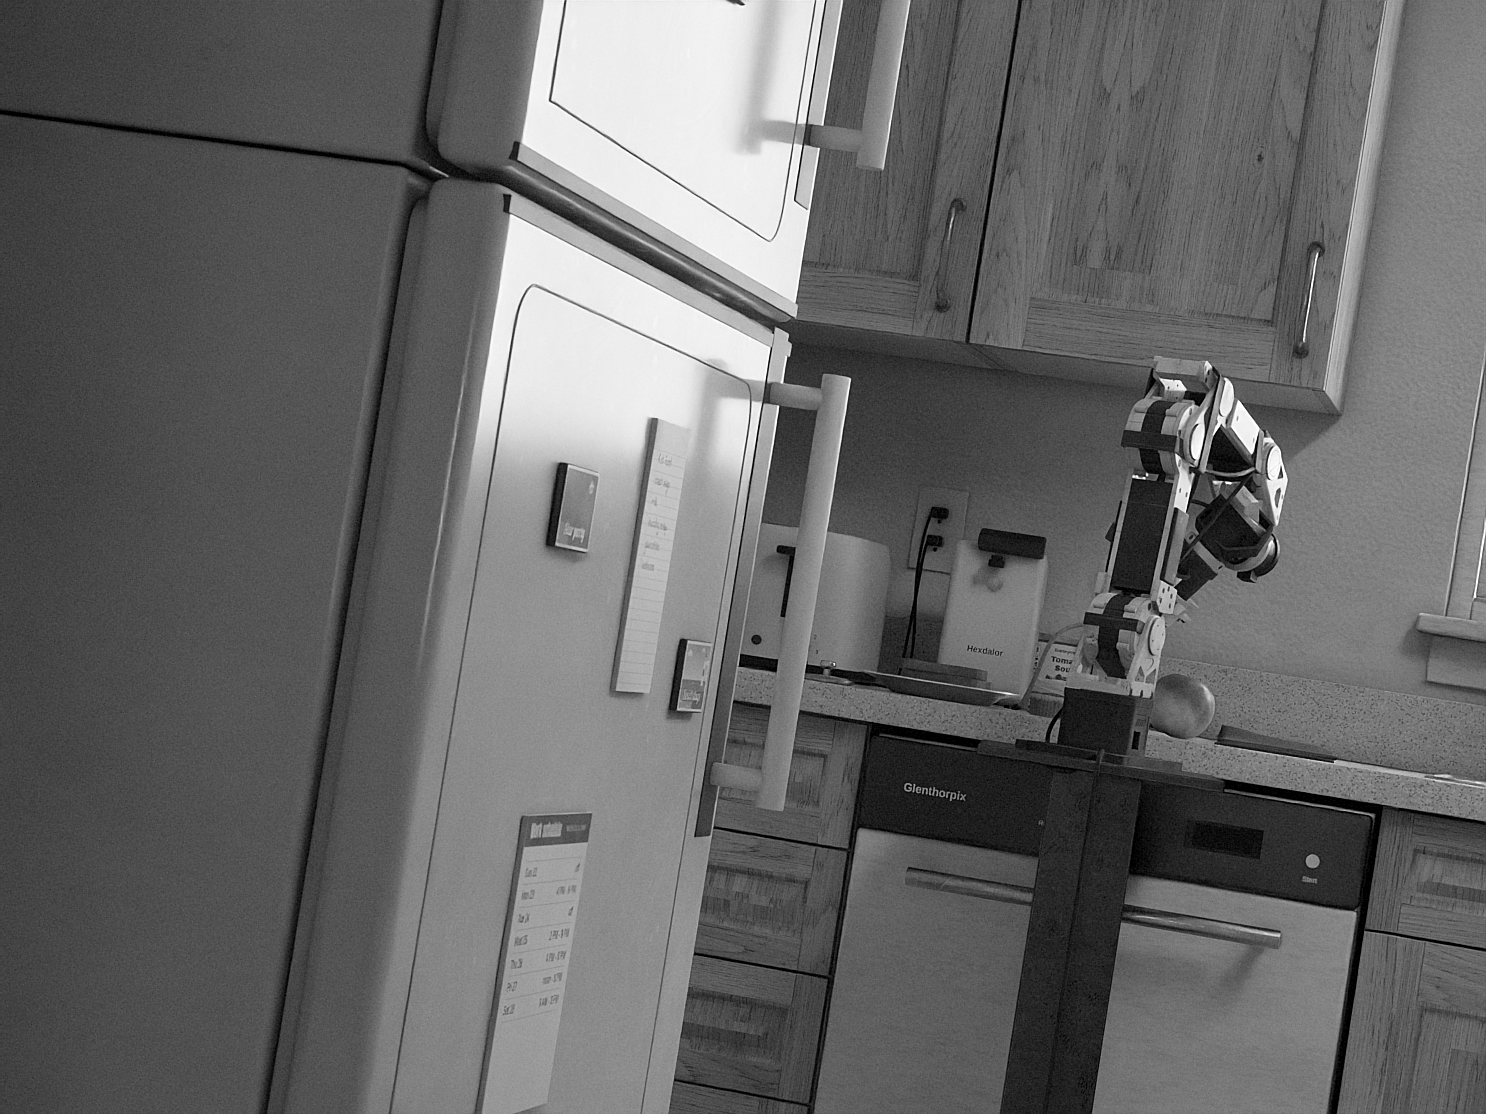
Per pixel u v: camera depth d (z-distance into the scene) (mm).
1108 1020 4141
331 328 2079
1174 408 3983
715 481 2624
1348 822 4085
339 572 2071
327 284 2081
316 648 2070
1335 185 4432
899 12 2735
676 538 2539
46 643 2110
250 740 2077
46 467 2117
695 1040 4285
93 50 2124
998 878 4181
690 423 2530
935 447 4871
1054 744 3918
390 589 2062
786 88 2657
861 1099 4205
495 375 2084
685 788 2673
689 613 2607
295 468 2080
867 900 4217
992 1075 4170
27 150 2131
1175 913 4076
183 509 2095
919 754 4208
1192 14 4487
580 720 2367
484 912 2221
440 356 2062
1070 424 4829
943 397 4872
